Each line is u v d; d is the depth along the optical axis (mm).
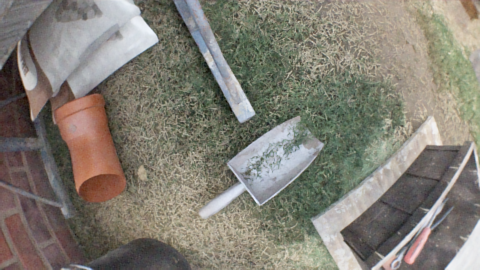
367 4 423
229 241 402
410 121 409
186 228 396
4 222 187
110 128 415
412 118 409
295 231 393
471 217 248
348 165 393
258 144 385
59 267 278
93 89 420
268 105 404
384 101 411
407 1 425
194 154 404
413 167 365
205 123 414
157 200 399
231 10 425
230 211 405
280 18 416
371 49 418
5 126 285
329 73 416
